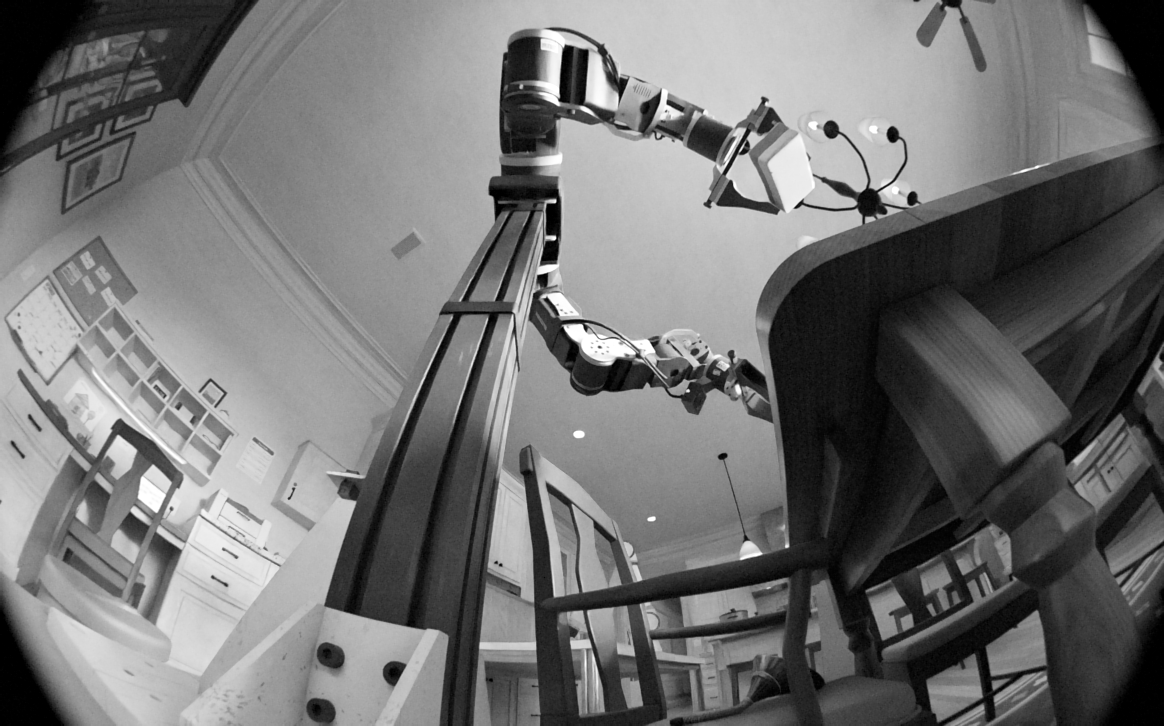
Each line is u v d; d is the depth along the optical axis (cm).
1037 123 98.9
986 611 40.1
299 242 227.5
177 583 76.3
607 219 235.1
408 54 150.7
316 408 244.8
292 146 175.9
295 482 188.8
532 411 359.4
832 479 33.2
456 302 29.2
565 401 350.7
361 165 196.2
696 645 460.1
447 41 148.8
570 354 63.6
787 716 24.7
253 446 182.8
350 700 8.3
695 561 531.8
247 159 172.3
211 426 150.7
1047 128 90.6
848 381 27.7
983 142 149.6
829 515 38.2
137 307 113.4
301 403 232.5
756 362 321.3
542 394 344.0
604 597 39.6
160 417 110.2
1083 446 37.6
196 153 145.1
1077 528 6.1
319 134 175.1
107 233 86.3
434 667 9.6
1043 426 10.1
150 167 106.7
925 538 61.4
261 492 177.2
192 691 5.7
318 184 199.5
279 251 228.3
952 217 16.7
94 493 65.9
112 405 90.2
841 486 32.7
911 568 59.3
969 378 15.1
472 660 14.4
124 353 97.2
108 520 52.7
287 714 6.5
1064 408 9.4
